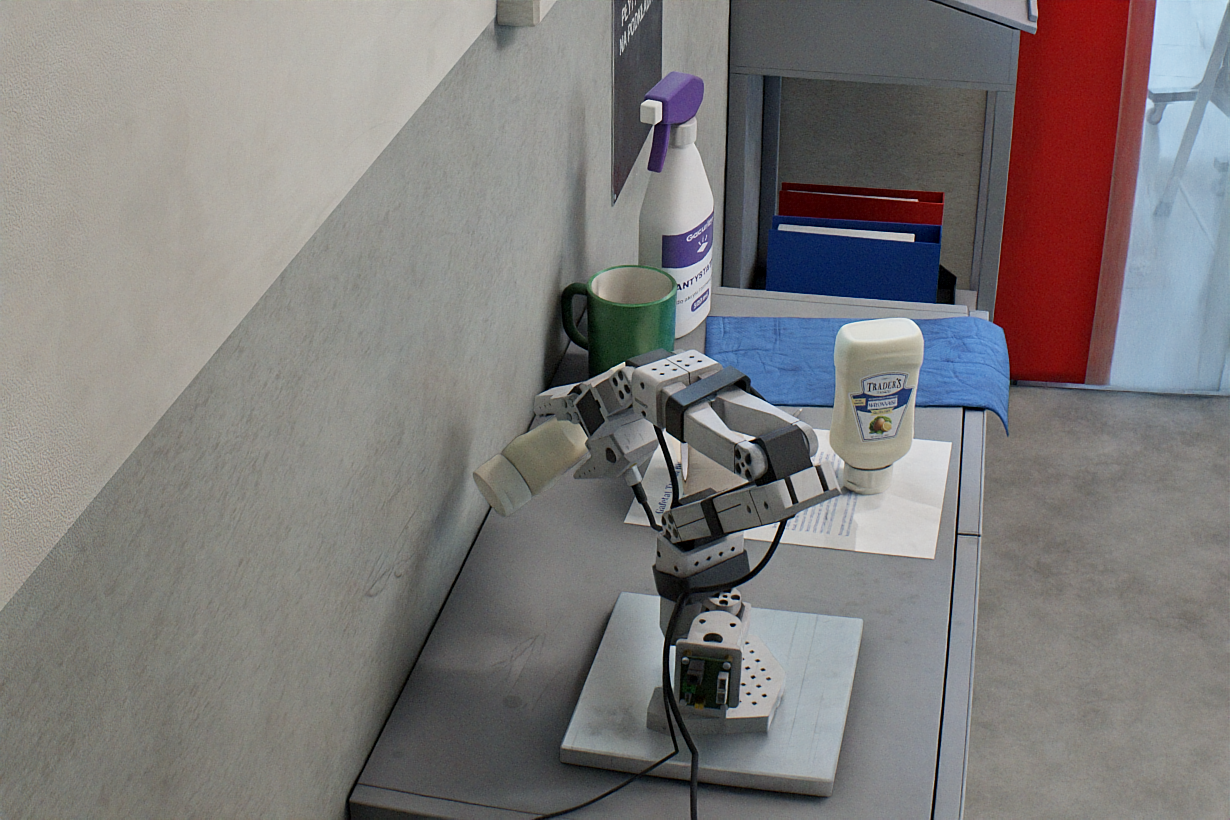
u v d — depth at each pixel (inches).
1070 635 108.28
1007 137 105.01
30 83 25.60
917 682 45.85
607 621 49.22
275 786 36.83
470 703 45.65
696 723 43.14
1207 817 89.75
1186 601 110.53
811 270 112.45
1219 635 106.46
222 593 33.66
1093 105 131.58
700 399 43.26
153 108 29.88
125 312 29.11
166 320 30.76
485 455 54.28
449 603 50.13
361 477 42.17
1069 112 132.21
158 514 30.61
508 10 52.36
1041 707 101.41
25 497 25.72
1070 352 138.03
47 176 26.25
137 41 29.13
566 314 63.66
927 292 110.77
